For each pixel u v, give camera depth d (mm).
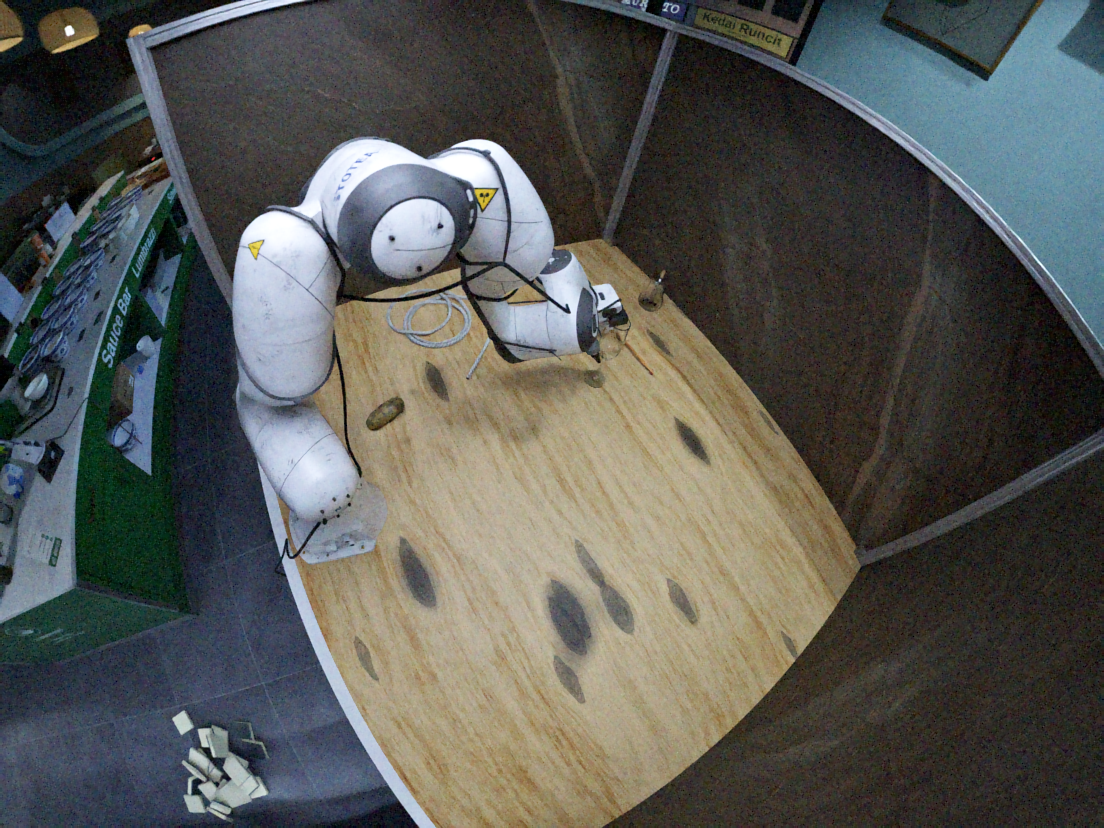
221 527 1415
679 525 822
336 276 315
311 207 259
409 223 235
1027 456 330
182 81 286
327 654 581
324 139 592
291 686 1150
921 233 442
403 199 224
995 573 298
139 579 850
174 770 714
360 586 659
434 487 787
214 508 1450
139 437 1282
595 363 1022
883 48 468
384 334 972
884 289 583
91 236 1148
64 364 801
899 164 409
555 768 531
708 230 966
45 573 451
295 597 622
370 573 676
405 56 516
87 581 564
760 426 1008
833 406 826
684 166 917
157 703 868
